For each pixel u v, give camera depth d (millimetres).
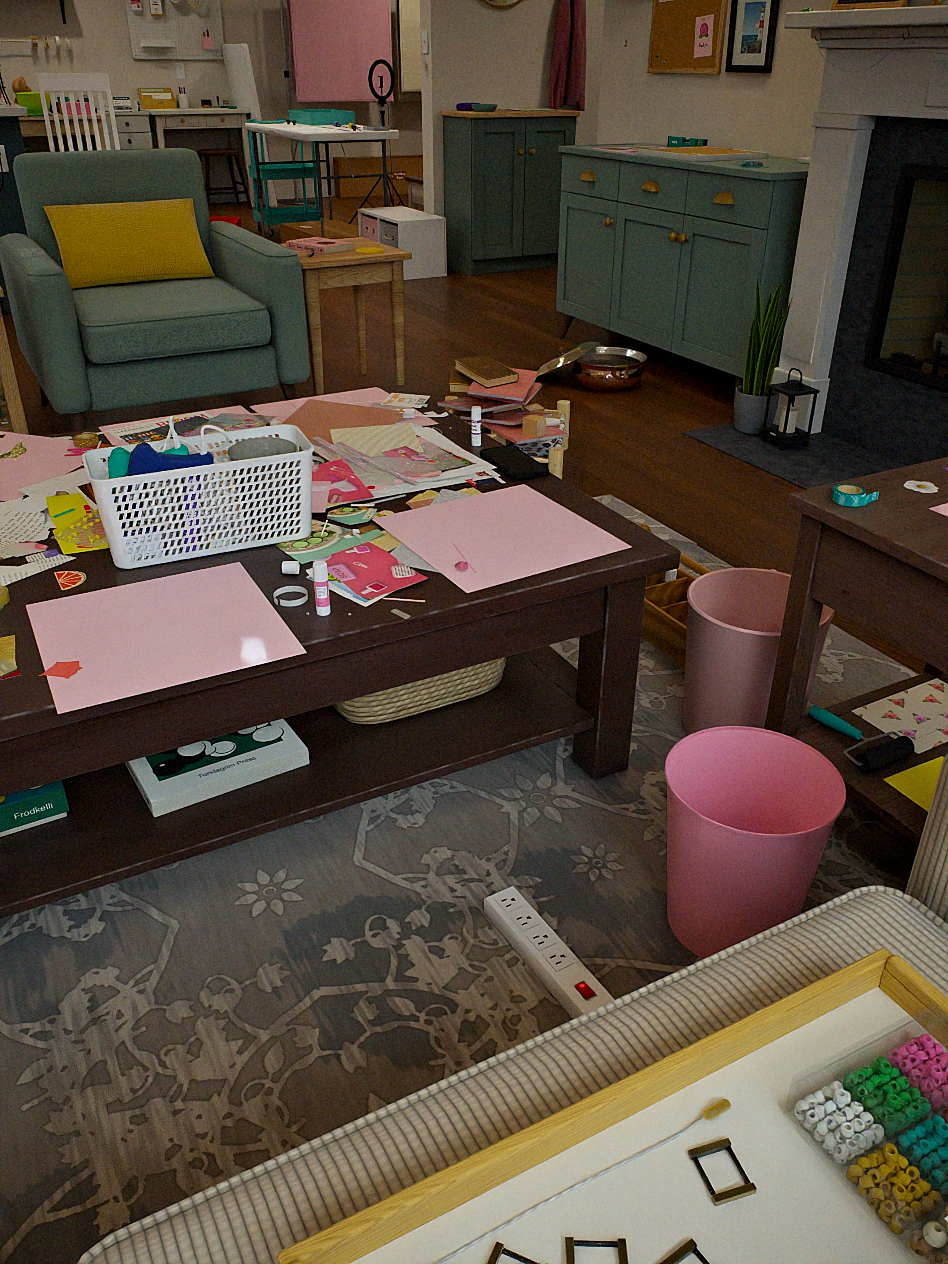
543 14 5863
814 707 1687
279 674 1376
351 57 8645
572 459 3245
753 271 3472
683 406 3748
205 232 3618
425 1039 1313
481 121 5576
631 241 4027
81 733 1274
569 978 1360
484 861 1605
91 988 1382
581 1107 673
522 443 2869
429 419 2140
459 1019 1341
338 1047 1302
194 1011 1350
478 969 1414
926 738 1645
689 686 1853
